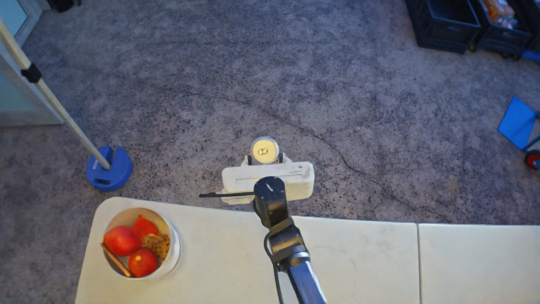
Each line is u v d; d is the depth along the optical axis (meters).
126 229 0.664
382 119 1.861
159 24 2.228
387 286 0.764
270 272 0.784
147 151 1.758
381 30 2.211
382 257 0.799
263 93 1.936
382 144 1.786
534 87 2.024
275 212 0.555
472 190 1.657
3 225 1.534
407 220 1.587
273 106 1.894
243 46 2.114
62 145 1.773
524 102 1.953
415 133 1.821
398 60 2.079
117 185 1.611
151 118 1.856
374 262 0.793
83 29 2.236
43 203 1.605
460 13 2.120
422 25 2.051
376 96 1.937
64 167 1.708
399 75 2.019
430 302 0.741
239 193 0.619
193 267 0.787
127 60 2.070
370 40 2.159
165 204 0.862
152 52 2.098
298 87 1.959
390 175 1.701
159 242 0.716
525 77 2.065
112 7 2.344
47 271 1.436
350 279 0.775
